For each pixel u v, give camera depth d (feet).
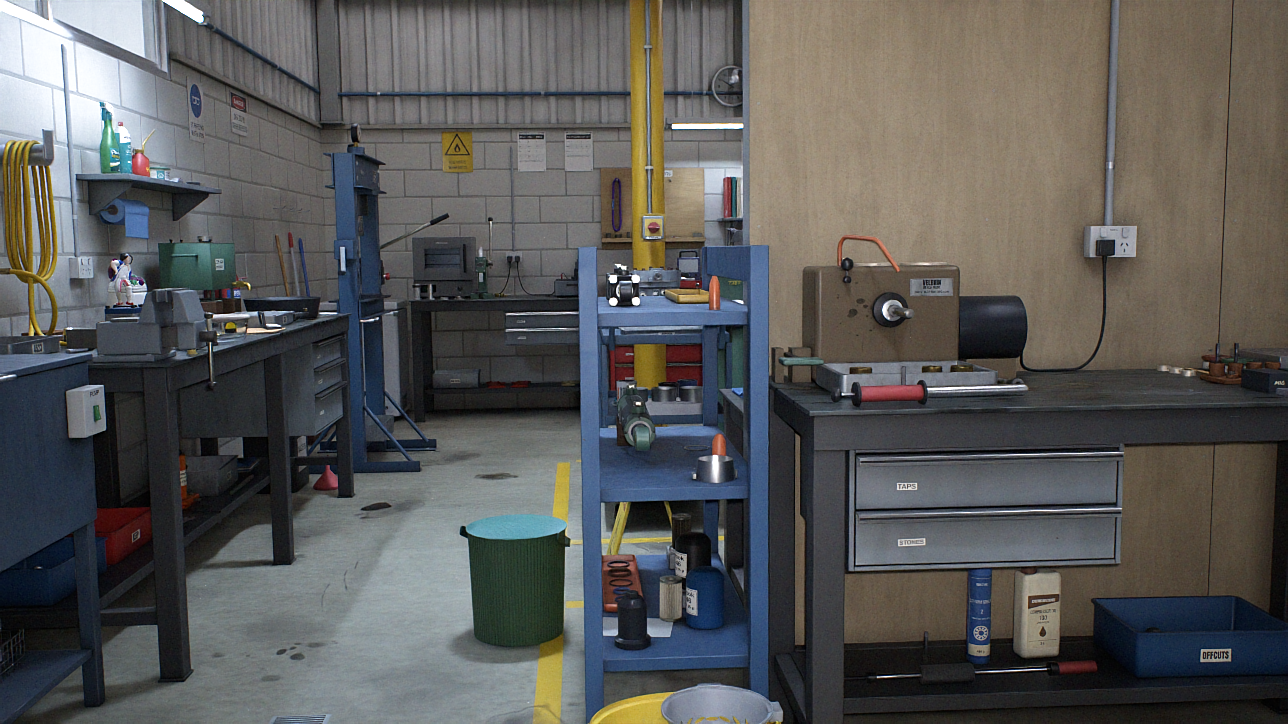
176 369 10.029
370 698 9.684
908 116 8.792
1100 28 8.811
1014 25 8.768
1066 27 8.794
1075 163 8.910
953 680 8.118
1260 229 9.057
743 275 8.064
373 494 17.850
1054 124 8.868
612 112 26.878
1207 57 8.886
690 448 9.312
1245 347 9.152
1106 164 8.902
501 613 10.868
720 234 27.320
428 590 12.754
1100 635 8.817
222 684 10.037
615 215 27.057
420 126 26.533
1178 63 8.877
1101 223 8.973
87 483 9.336
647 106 18.177
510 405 27.446
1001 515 7.129
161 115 16.319
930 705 7.965
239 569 13.691
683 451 9.177
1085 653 8.734
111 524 12.565
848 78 8.733
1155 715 9.151
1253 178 9.010
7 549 8.020
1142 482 9.218
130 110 15.203
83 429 8.997
